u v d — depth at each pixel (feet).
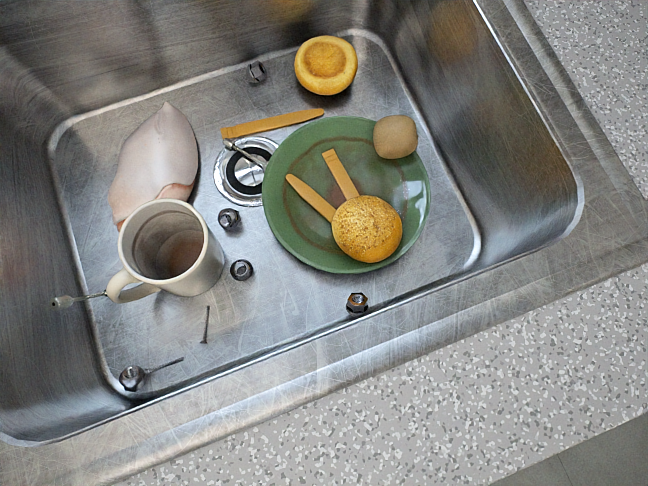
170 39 1.656
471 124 1.536
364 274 1.662
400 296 1.640
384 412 1.011
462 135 1.611
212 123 1.818
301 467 0.979
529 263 1.100
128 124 1.811
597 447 3.772
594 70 1.259
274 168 1.708
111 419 0.997
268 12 1.711
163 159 1.633
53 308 1.398
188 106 1.837
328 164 1.752
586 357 1.050
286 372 1.023
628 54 1.275
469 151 1.602
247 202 1.725
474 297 1.076
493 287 1.083
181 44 1.694
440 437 0.999
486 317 1.058
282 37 1.849
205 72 1.861
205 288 1.582
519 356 1.048
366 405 1.015
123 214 1.607
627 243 1.117
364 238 1.538
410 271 1.668
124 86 1.772
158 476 0.970
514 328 1.065
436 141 1.796
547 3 1.318
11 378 1.133
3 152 1.481
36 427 1.079
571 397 1.026
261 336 1.597
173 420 0.993
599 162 1.175
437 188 1.758
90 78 1.678
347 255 1.641
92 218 1.704
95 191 1.733
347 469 0.979
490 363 1.043
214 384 1.014
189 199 1.730
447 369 1.038
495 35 1.285
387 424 1.005
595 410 1.019
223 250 1.678
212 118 1.824
